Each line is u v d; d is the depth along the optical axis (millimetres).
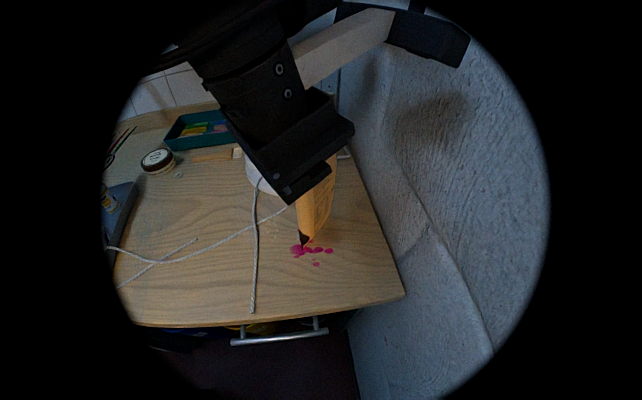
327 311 273
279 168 127
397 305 339
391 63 273
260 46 87
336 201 389
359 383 731
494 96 129
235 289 276
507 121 122
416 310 276
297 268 300
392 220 338
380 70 305
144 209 363
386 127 322
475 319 170
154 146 509
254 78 96
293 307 264
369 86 361
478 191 158
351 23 121
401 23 117
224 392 785
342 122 134
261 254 313
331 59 125
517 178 122
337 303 269
